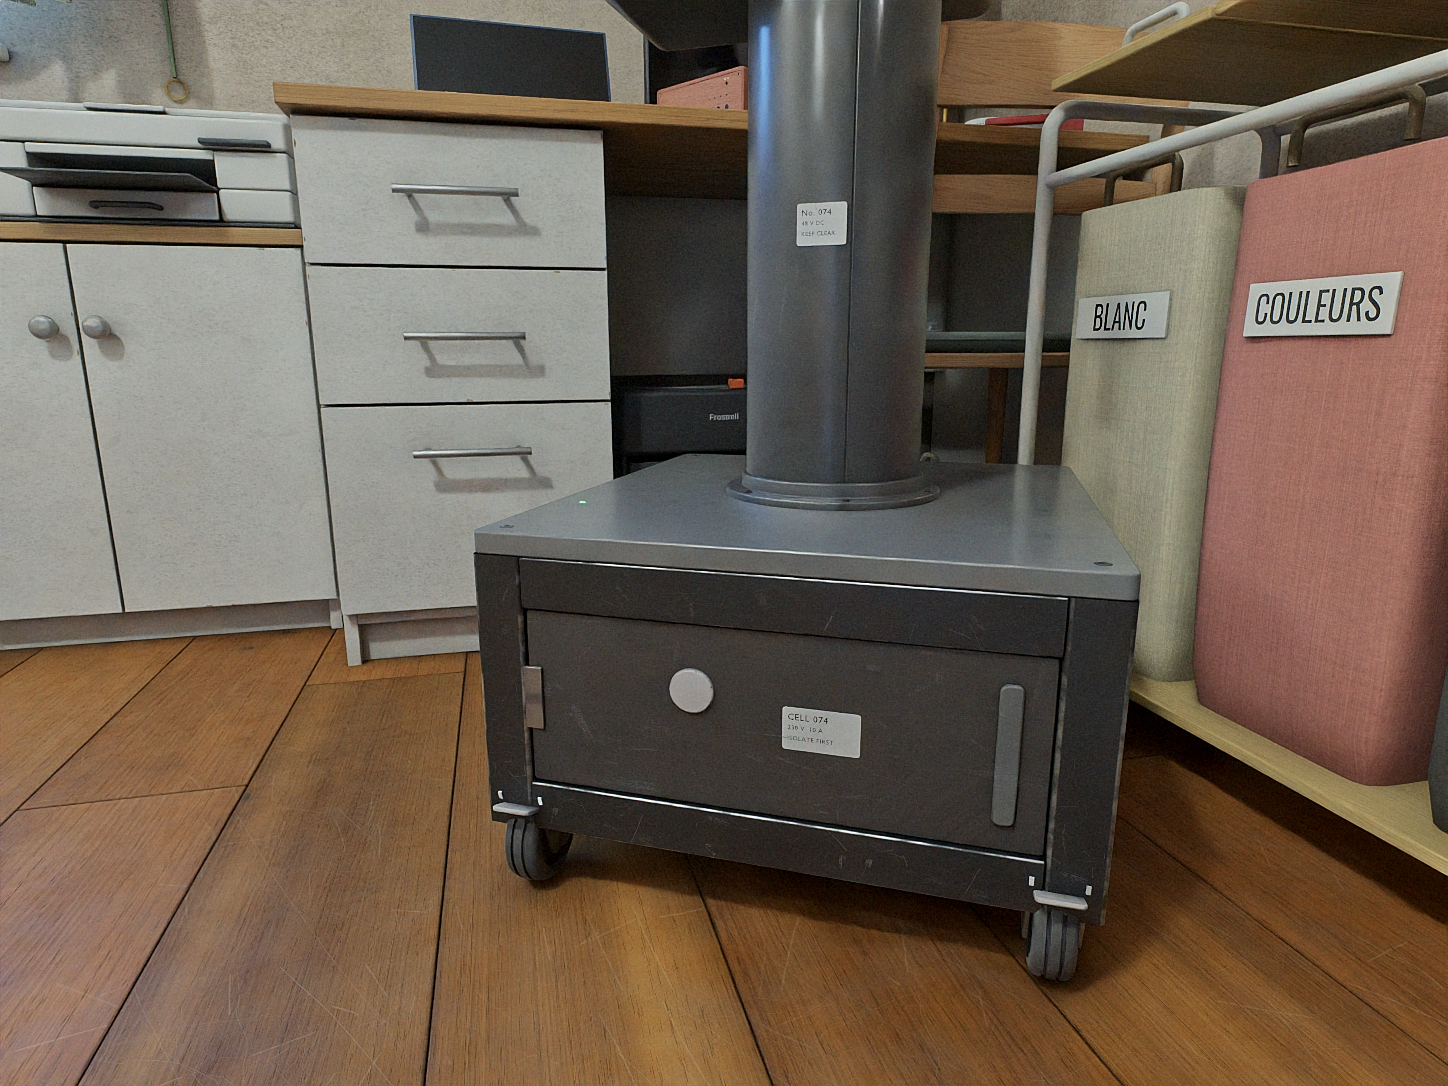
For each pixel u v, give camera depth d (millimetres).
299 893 711
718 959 632
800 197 694
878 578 566
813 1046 553
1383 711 687
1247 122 731
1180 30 788
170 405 1239
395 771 914
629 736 652
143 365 1221
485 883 723
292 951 642
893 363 723
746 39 860
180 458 1257
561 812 681
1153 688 914
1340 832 793
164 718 1048
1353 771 714
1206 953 636
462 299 1133
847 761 604
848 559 569
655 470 961
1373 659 685
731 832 639
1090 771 552
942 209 1085
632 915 681
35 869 745
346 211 1080
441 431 1162
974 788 582
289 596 1334
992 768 575
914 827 600
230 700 1101
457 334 1103
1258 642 786
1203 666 852
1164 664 923
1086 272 983
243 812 835
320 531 1324
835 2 655
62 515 1237
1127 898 700
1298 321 720
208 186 1196
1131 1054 546
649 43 1525
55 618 1296
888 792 600
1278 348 744
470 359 1152
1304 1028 566
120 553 1265
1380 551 668
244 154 1218
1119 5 1366
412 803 850
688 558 603
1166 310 864
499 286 1141
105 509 1249
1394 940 649
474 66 1423
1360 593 688
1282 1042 555
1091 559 554
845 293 701
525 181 1121
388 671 1197
